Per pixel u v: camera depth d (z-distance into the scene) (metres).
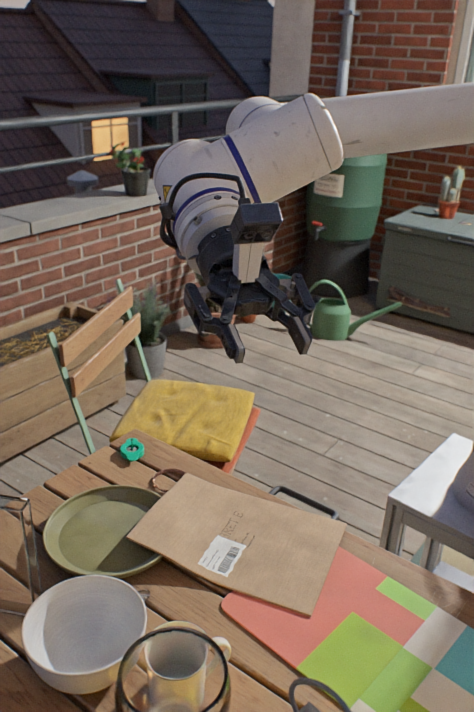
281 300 0.683
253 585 0.929
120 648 0.819
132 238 3.024
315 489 2.319
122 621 0.843
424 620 0.887
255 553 0.989
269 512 1.079
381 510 2.226
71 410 2.558
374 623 0.880
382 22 3.795
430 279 3.584
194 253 0.751
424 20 3.654
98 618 0.852
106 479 1.155
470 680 0.806
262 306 0.691
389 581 0.949
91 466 1.183
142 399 1.785
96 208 2.760
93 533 1.016
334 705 0.773
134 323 1.853
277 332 3.547
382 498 2.285
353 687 0.792
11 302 2.575
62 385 2.479
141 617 0.813
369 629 0.870
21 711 0.752
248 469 2.413
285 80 4.295
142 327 2.966
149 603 0.905
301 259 4.407
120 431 1.645
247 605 0.900
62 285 2.763
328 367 3.188
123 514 1.059
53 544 0.986
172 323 3.455
